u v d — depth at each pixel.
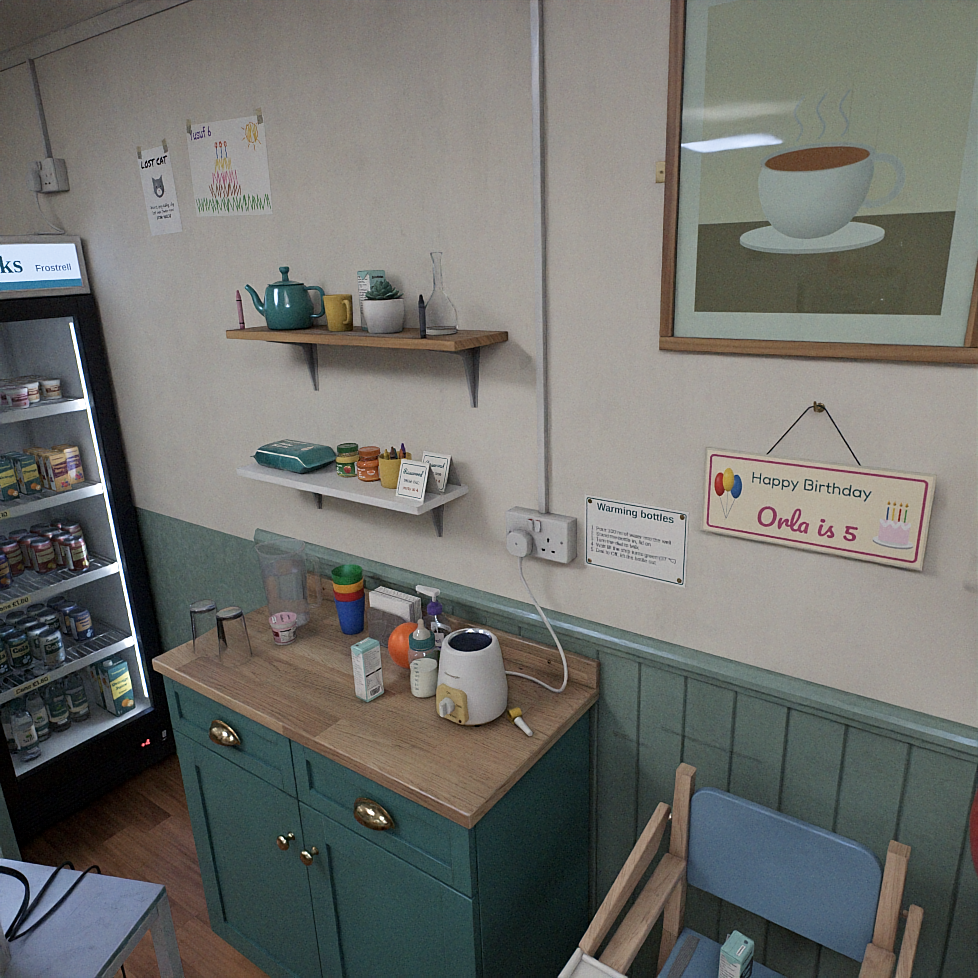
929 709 1.190
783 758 1.365
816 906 1.213
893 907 1.128
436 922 1.388
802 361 1.161
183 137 1.868
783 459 1.199
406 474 1.551
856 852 1.147
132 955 2.025
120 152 2.036
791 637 1.292
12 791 2.311
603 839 1.677
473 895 1.296
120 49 1.919
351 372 1.745
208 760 1.735
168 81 1.845
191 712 1.737
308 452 1.750
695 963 1.316
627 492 1.403
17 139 2.327
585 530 1.479
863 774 1.283
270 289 1.630
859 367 1.116
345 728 1.456
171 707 1.773
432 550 1.747
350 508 1.877
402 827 1.370
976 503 1.075
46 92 2.165
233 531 2.212
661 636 1.445
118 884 1.355
